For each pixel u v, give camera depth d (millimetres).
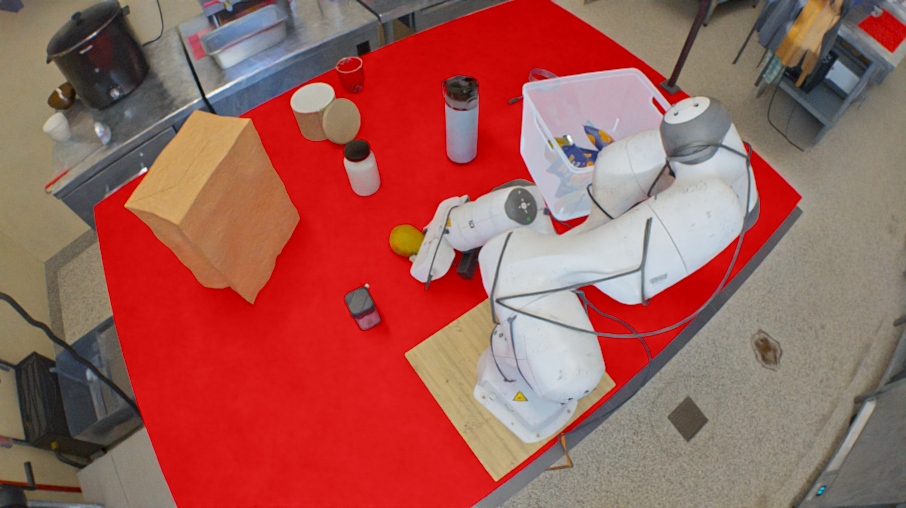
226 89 1324
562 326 511
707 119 475
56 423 1230
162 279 997
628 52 1410
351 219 1071
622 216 524
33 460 1159
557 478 1550
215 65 1379
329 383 879
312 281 991
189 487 762
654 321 933
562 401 520
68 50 1051
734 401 1656
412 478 789
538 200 817
